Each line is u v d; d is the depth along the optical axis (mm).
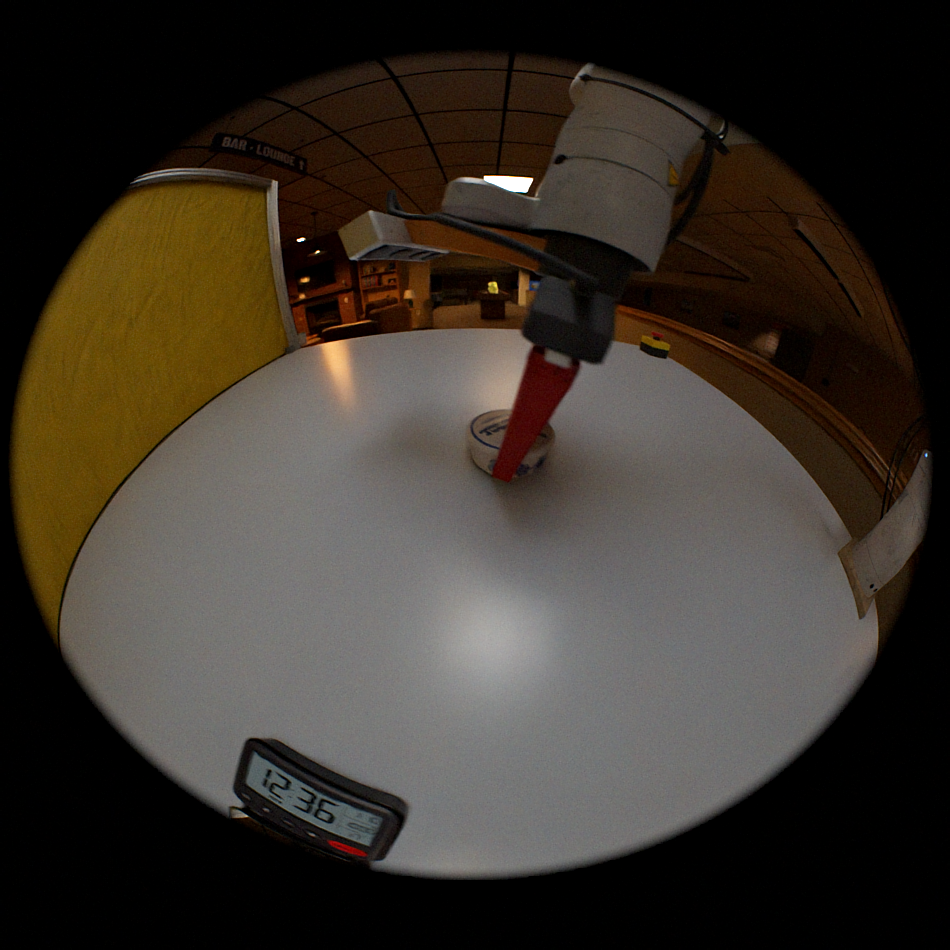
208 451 252
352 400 328
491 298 5101
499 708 78
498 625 116
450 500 188
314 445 248
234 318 438
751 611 85
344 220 2374
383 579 138
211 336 382
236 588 116
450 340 582
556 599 126
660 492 186
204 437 287
